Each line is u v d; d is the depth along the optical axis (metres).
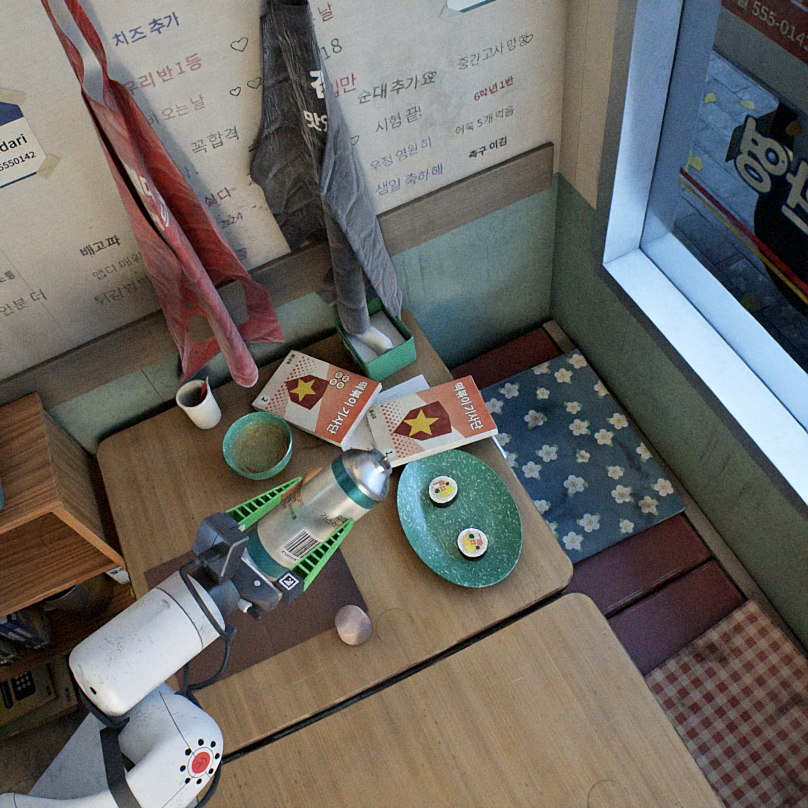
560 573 1.098
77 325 1.165
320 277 1.306
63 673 1.695
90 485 1.309
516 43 1.129
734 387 1.200
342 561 1.154
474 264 1.486
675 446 1.414
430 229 1.337
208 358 1.337
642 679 0.993
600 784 0.923
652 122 1.147
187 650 0.682
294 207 1.178
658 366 1.347
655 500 1.406
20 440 1.152
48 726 1.724
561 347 1.669
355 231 1.135
